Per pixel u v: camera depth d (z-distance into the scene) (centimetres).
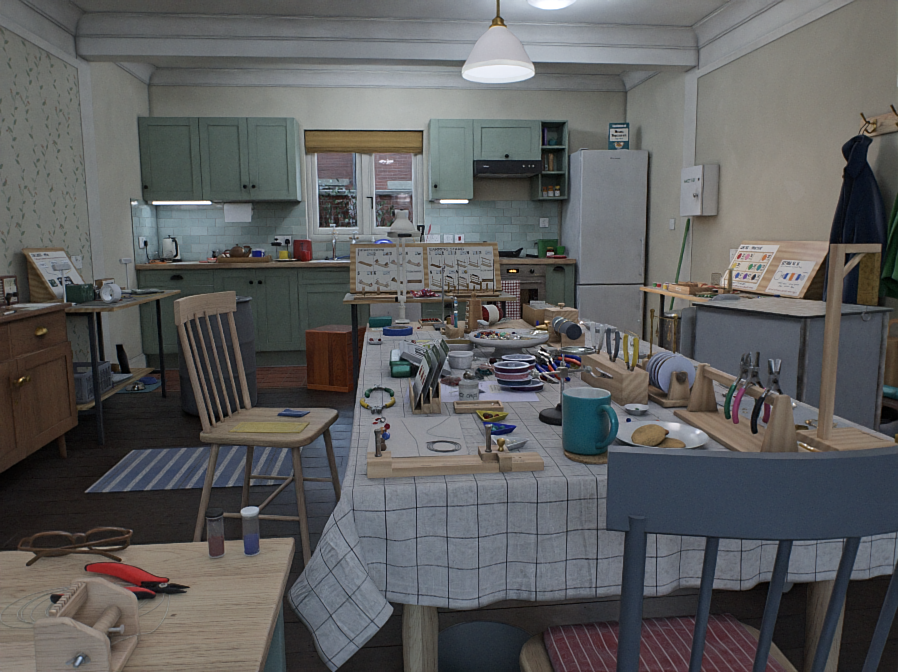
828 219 350.1
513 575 99.0
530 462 101.0
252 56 453.5
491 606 199.2
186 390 413.2
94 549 85.9
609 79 618.8
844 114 335.6
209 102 589.9
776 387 106.1
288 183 575.7
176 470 317.6
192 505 276.9
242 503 264.7
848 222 314.8
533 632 185.8
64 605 61.3
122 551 86.9
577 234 585.3
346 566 91.7
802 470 58.7
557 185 628.7
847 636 181.6
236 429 227.5
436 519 96.3
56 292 371.9
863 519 59.8
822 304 221.1
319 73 589.3
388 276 409.7
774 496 59.1
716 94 462.5
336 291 566.9
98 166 474.8
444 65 483.1
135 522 260.3
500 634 143.9
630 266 584.7
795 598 201.2
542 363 170.4
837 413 203.7
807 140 365.6
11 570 81.8
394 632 186.4
